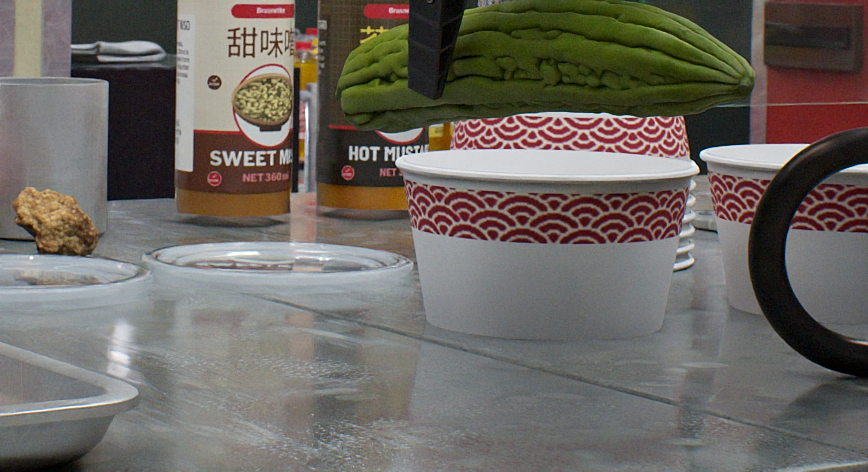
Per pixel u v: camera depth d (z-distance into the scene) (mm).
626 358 865
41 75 3305
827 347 829
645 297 915
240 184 1248
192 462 678
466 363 849
